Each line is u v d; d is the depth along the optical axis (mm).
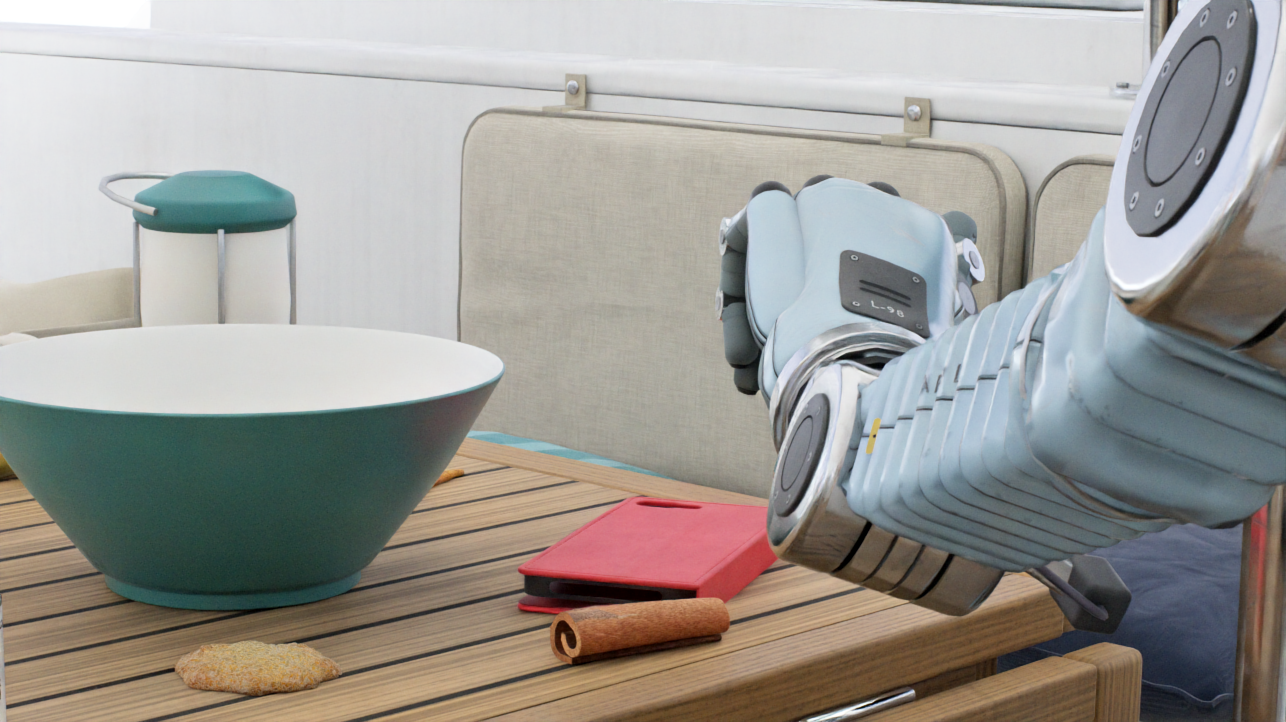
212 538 1146
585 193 2626
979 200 2315
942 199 2342
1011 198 2313
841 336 910
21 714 1021
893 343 910
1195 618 1694
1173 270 563
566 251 2650
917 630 1173
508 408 2726
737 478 2524
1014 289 2327
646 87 2638
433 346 1307
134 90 3218
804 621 1181
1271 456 637
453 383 1281
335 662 1104
